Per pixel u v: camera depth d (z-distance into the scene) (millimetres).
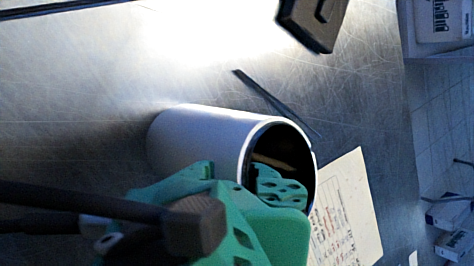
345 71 401
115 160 250
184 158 217
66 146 226
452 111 2385
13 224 104
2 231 103
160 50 253
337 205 453
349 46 395
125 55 238
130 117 250
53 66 211
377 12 415
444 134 2386
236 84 304
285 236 123
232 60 296
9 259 220
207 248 67
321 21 332
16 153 209
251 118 202
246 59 305
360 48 410
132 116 250
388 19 434
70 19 212
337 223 463
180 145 222
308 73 361
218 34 281
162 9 247
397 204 573
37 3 199
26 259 226
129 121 250
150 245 76
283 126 220
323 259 462
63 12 208
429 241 2677
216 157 192
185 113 244
